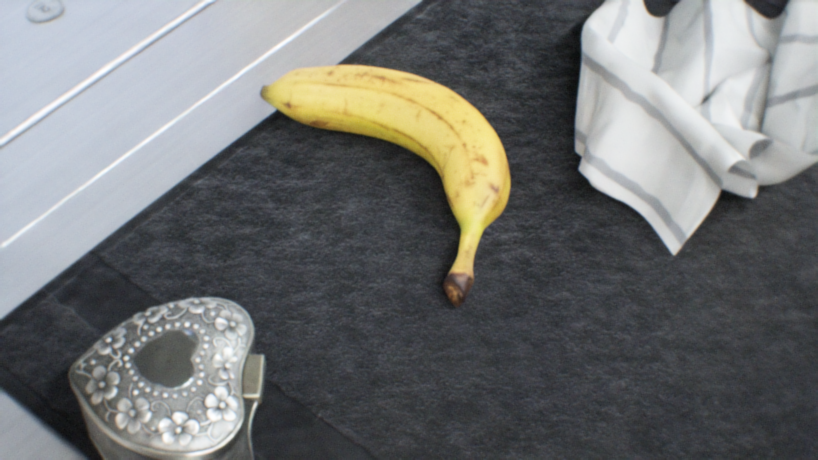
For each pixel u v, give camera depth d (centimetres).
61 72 88.5
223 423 64.3
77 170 82.7
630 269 75.6
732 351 71.7
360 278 75.9
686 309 73.6
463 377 71.3
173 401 64.5
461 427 69.3
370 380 71.4
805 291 74.1
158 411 64.3
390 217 78.7
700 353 71.7
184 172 82.2
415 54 87.7
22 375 72.4
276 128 83.8
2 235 79.5
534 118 83.5
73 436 69.8
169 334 67.0
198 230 78.6
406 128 79.4
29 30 91.5
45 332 74.2
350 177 80.9
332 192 80.2
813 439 67.9
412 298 74.9
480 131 78.0
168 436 63.8
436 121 78.5
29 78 88.3
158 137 84.2
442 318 73.9
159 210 79.8
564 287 74.9
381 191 80.1
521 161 81.2
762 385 70.2
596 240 77.0
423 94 79.7
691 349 71.9
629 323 73.2
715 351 71.7
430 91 79.8
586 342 72.5
